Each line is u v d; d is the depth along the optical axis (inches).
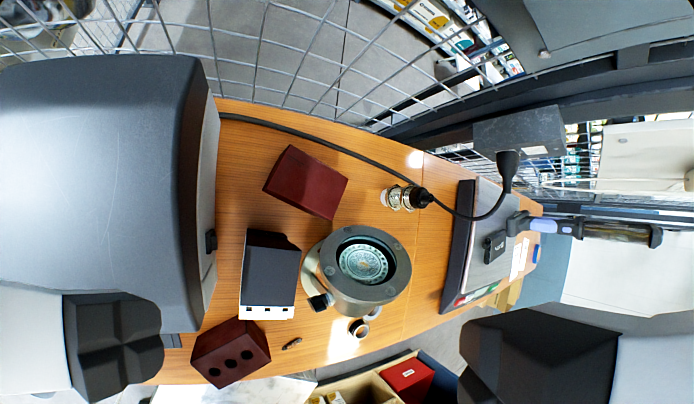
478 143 9.47
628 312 41.48
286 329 9.58
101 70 2.08
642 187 9.44
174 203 3.24
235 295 8.32
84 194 2.23
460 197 14.91
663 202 13.38
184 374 6.96
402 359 60.33
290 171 7.33
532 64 4.51
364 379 52.83
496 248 14.52
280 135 8.87
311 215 9.89
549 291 80.65
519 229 16.12
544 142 6.59
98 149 2.27
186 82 3.04
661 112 2.78
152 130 2.76
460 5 43.02
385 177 11.91
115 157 2.48
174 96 2.88
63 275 2.04
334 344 11.04
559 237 79.78
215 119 6.12
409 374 53.58
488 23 54.14
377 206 11.76
